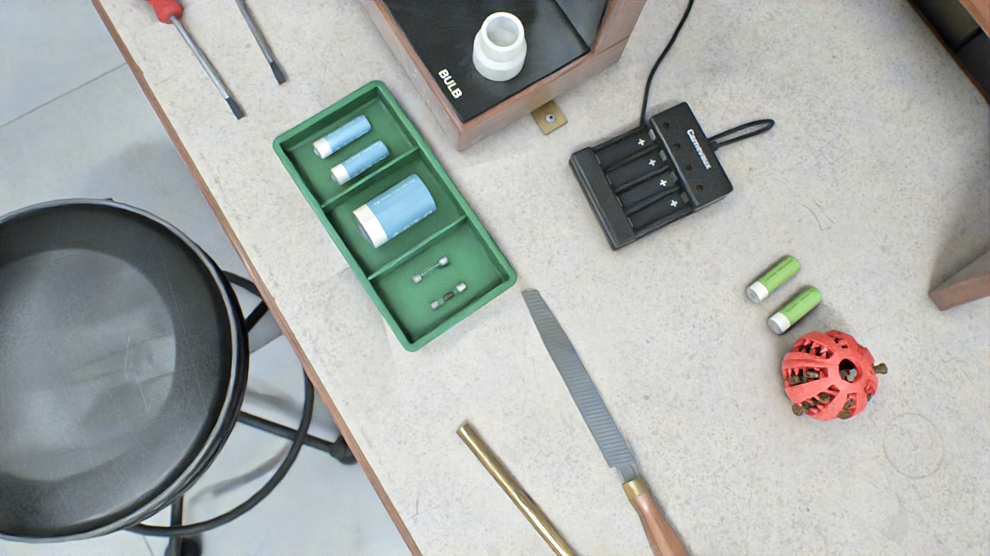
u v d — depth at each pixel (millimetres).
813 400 618
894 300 690
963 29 736
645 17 738
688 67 729
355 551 1359
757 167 710
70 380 853
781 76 734
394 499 620
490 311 661
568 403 648
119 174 1485
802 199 706
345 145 677
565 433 642
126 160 1493
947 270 700
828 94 733
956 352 683
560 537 614
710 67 730
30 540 824
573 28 673
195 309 885
